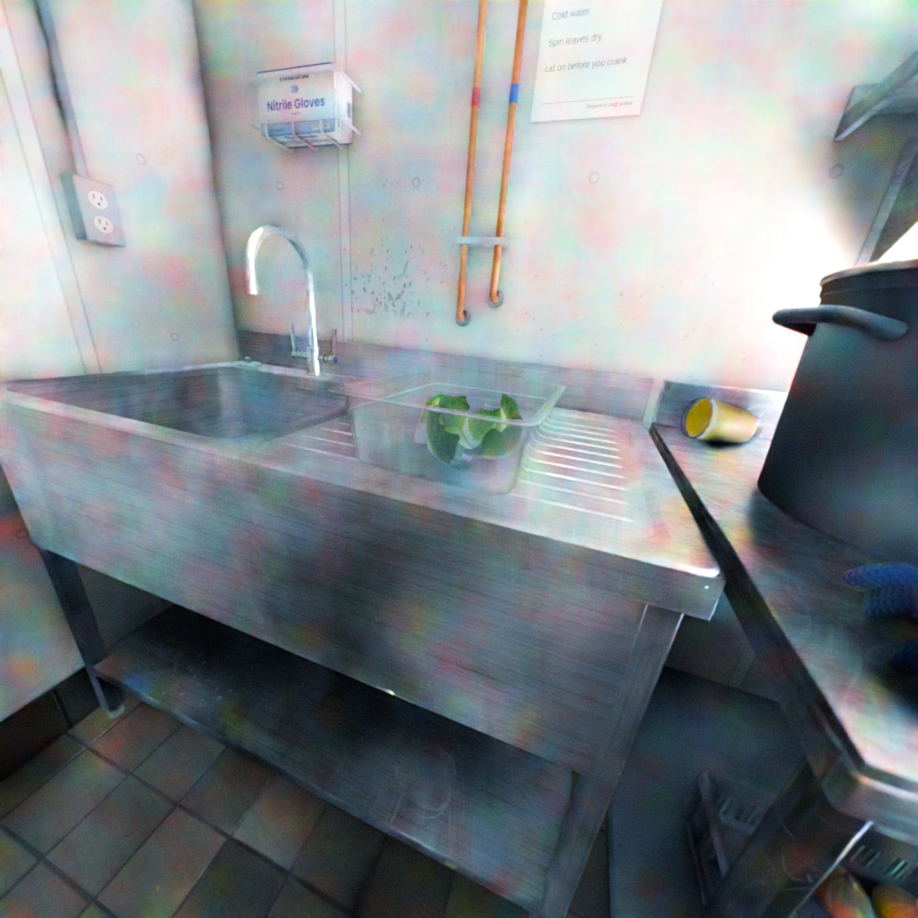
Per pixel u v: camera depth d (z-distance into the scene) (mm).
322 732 814
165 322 988
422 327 973
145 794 845
